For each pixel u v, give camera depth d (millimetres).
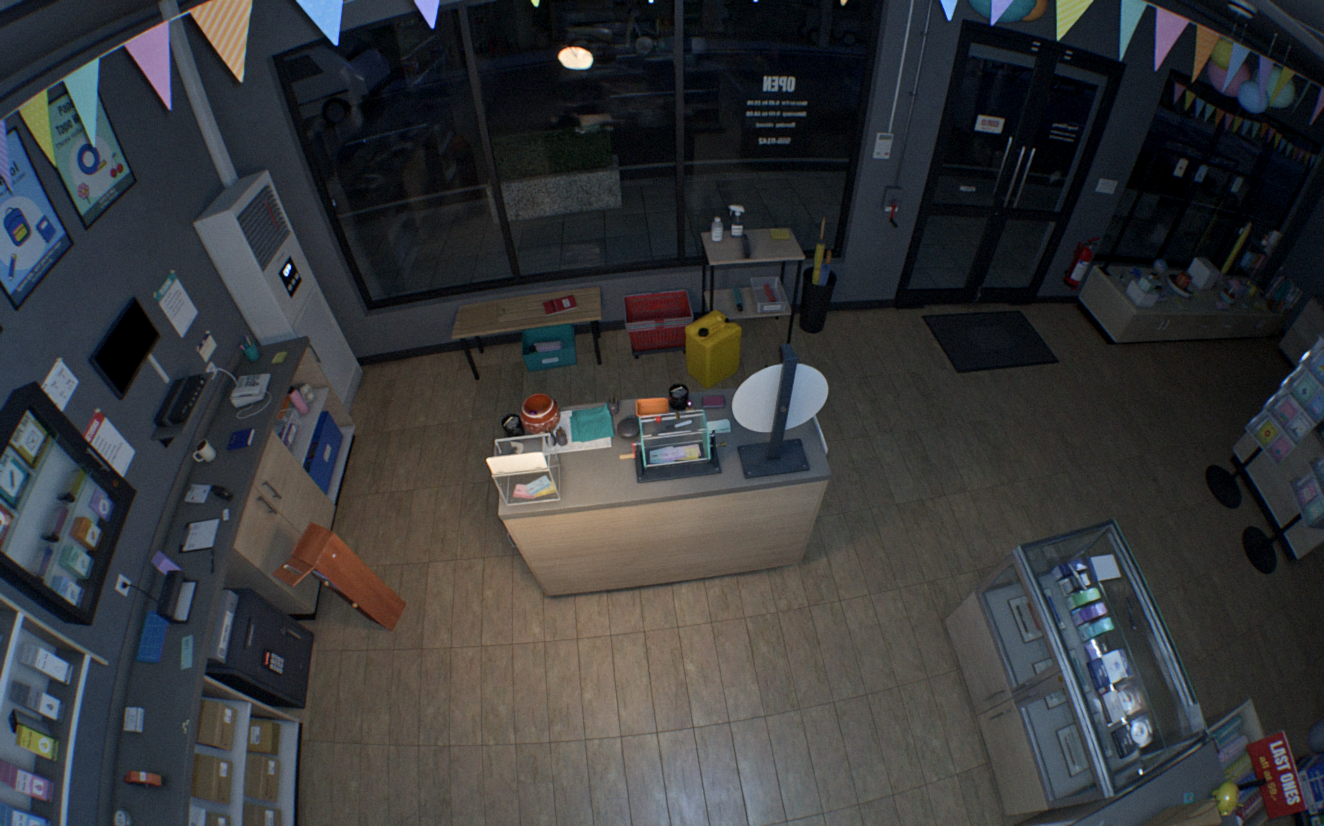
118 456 1580
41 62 796
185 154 1933
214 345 2344
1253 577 2676
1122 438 3473
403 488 3136
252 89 2087
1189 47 2494
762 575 2852
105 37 1104
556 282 3690
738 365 3715
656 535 2338
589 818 2062
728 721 2371
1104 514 3062
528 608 2701
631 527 2256
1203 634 2474
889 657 2560
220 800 1425
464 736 2258
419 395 3627
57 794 720
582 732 2317
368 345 3695
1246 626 2459
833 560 2908
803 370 1877
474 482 3182
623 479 2137
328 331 3271
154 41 583
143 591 1565
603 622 2672
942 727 2316
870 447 3394
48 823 635
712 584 2818
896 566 2880
